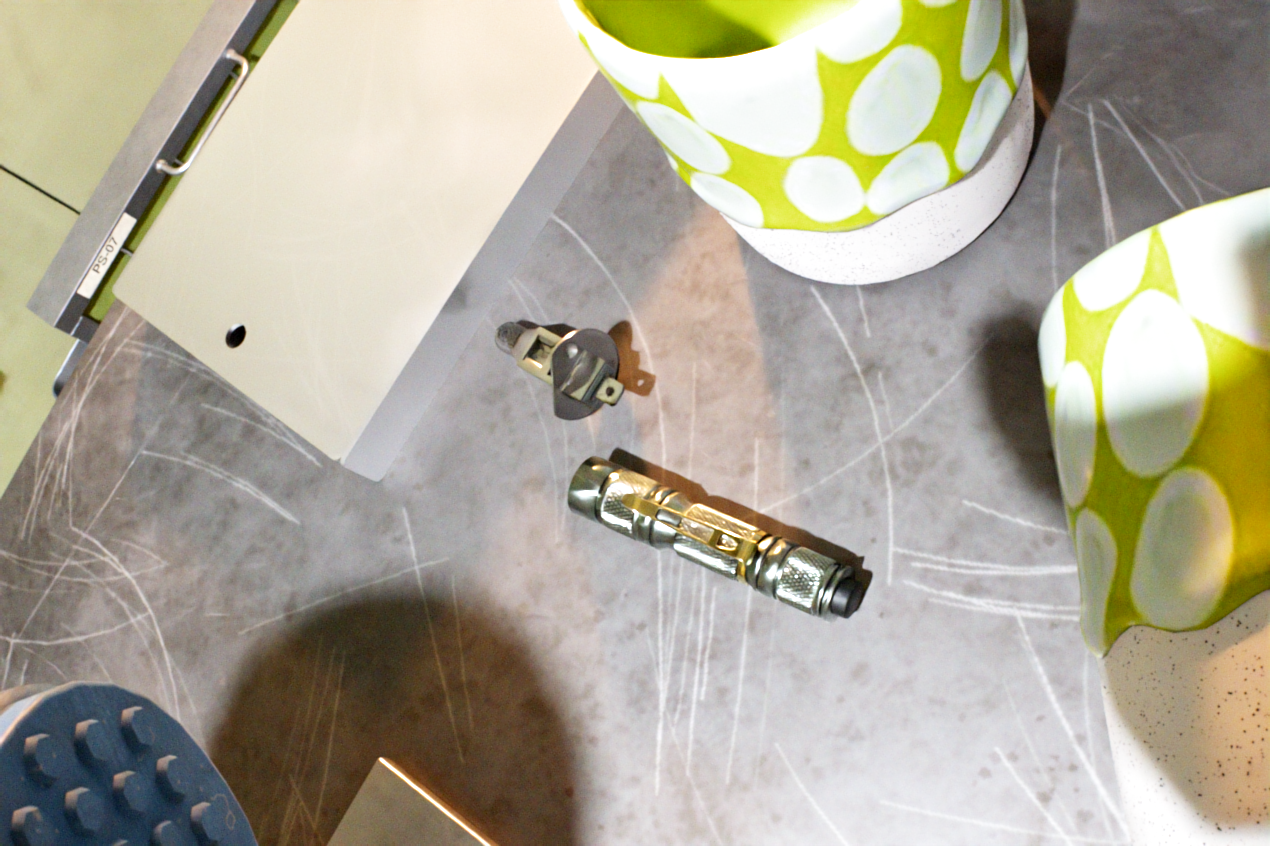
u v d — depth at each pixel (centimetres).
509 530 33.6
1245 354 19.2
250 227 38.2
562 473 33.5
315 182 37.6
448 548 34.2
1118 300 21.1
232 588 36.9
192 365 40.0
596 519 31.5
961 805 27.2
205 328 37.7
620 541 32.2
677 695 30.5
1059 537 27.9
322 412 35.0
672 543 30.4
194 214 39.4
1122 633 20.9
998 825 26.7
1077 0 31.3
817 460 30.7
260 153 38.9
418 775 32.7
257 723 35.2
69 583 39.7
